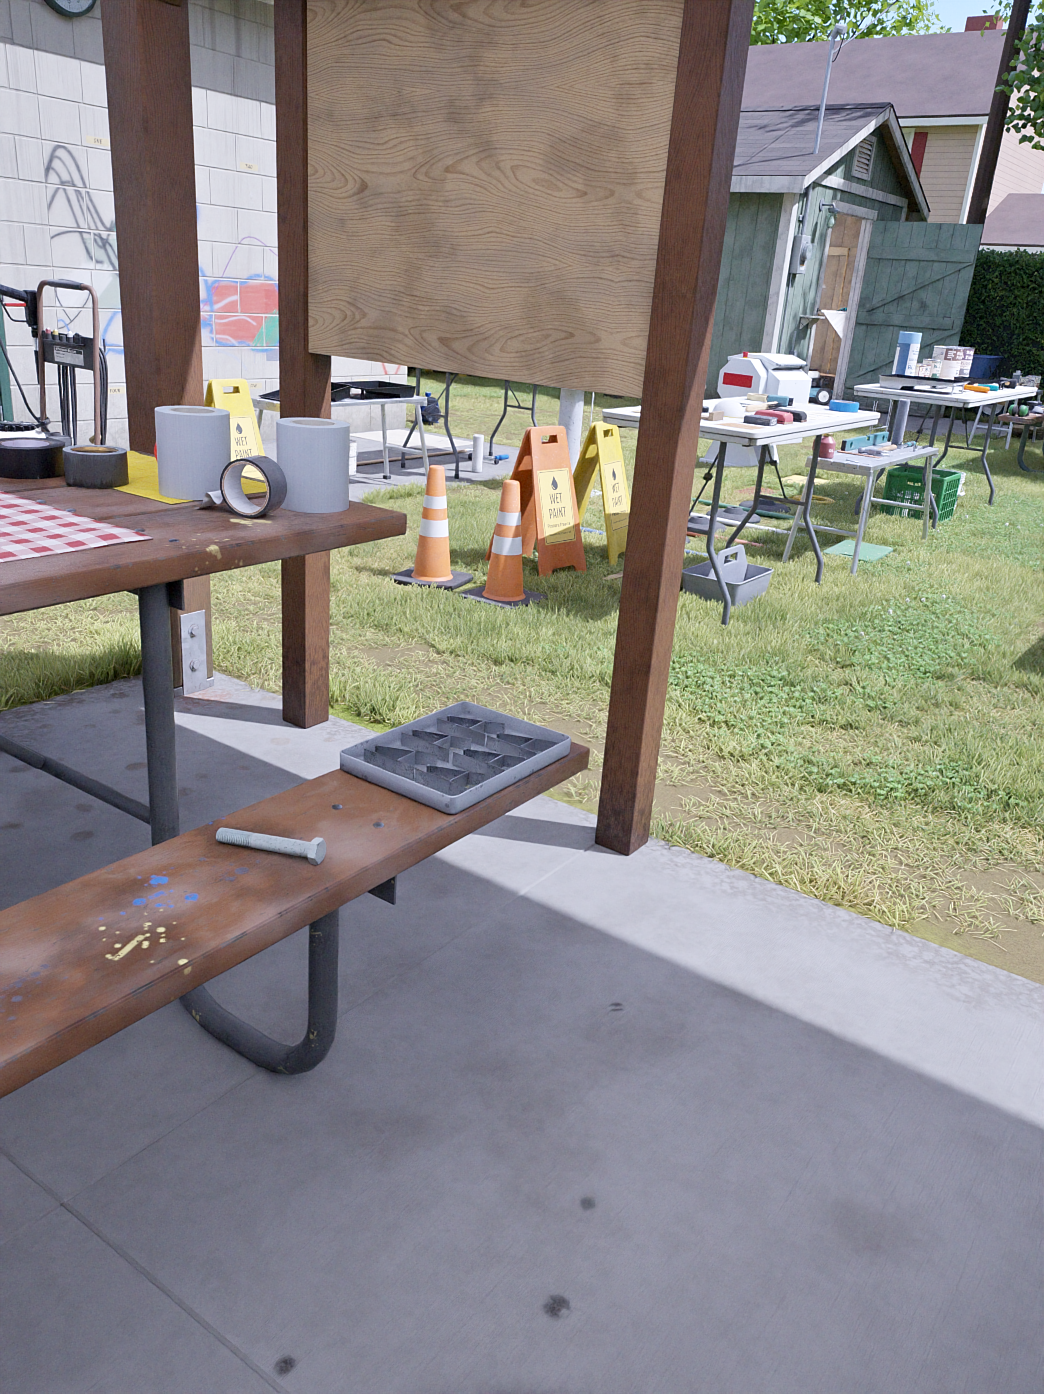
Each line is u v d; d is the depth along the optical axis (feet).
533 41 6.665
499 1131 5.167
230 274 22.571
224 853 4.483
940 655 12.460
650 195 6.468
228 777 8.465
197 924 3.996
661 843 7.954
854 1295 4.474
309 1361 4.041
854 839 8.294
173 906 4.095
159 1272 4.345
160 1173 4.801
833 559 16.752
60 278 19.698
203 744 9.004
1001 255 40.545
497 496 20.004
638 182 6.492
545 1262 4.506
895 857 8.072
